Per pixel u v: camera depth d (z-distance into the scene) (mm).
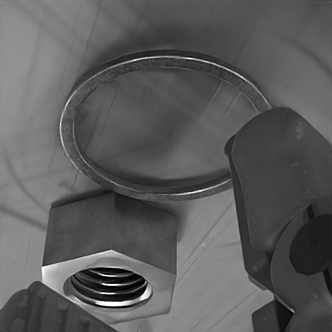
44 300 130
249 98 144
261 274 92
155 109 152
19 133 158
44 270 166
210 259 195
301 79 145
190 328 225
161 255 168
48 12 133
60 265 165
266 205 95
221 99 150
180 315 219
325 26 135
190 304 214
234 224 183
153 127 156
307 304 80
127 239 164
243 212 99
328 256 80
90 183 171
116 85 147
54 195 175
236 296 210
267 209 94
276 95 149
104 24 135
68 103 145
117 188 166
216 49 140
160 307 179
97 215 167
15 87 148
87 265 164
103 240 162
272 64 142
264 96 144
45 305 129
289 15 133
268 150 102
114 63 138
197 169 167
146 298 177
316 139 104
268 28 135
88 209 170
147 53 137
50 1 131
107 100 150
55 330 128
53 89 148
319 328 78
